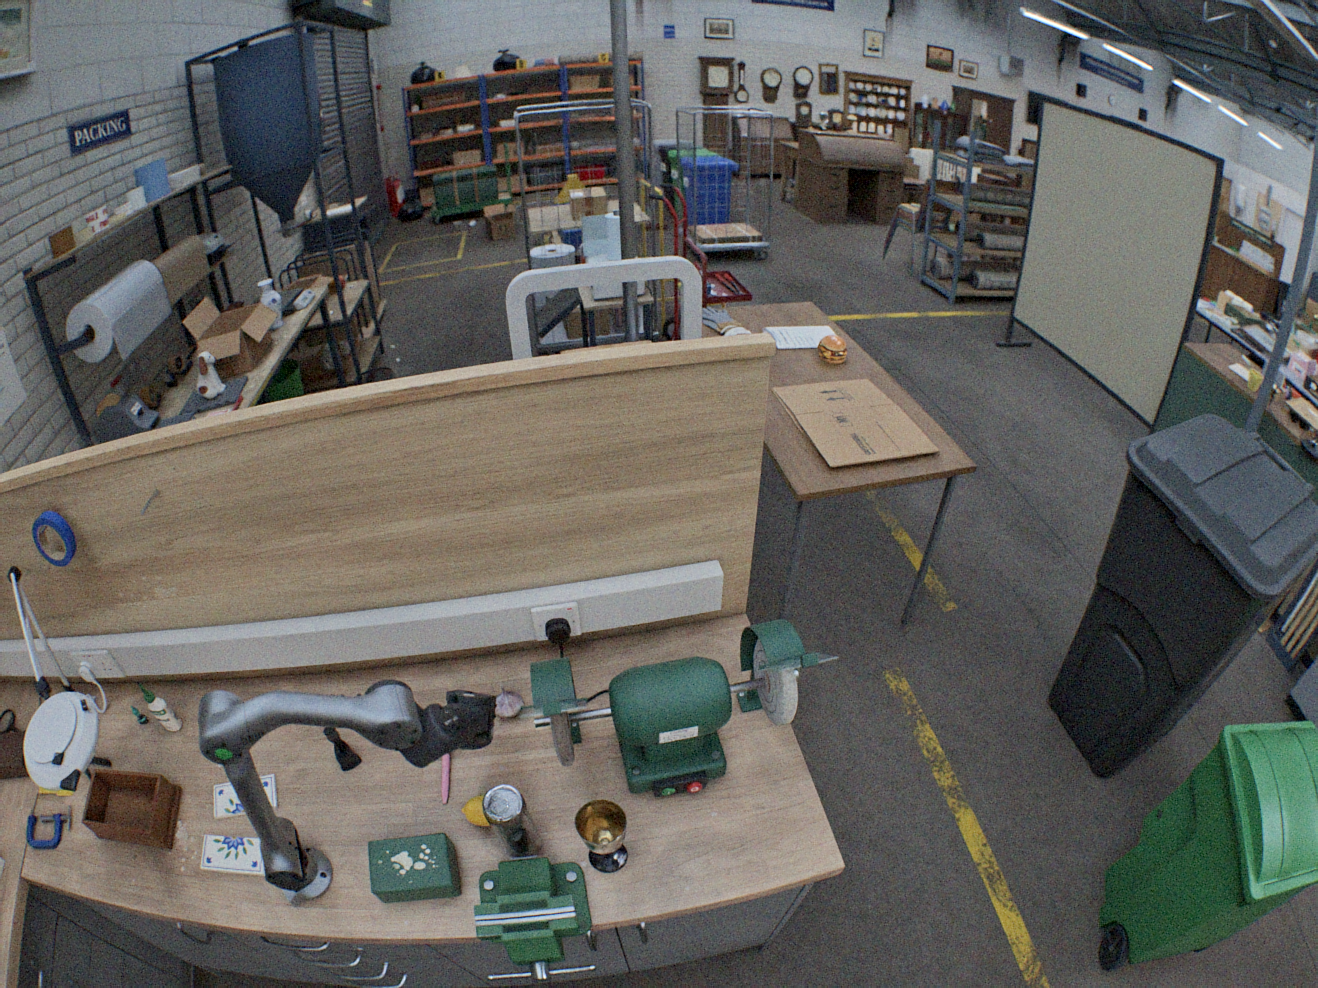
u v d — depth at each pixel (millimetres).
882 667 2274
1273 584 954
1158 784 1640
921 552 2752
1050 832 1622
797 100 9144
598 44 8140
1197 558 1186
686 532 1181
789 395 2257
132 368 2305
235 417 867
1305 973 693
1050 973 1219
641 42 8223
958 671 2220
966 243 5072
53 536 888
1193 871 952
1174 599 1294
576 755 1092
